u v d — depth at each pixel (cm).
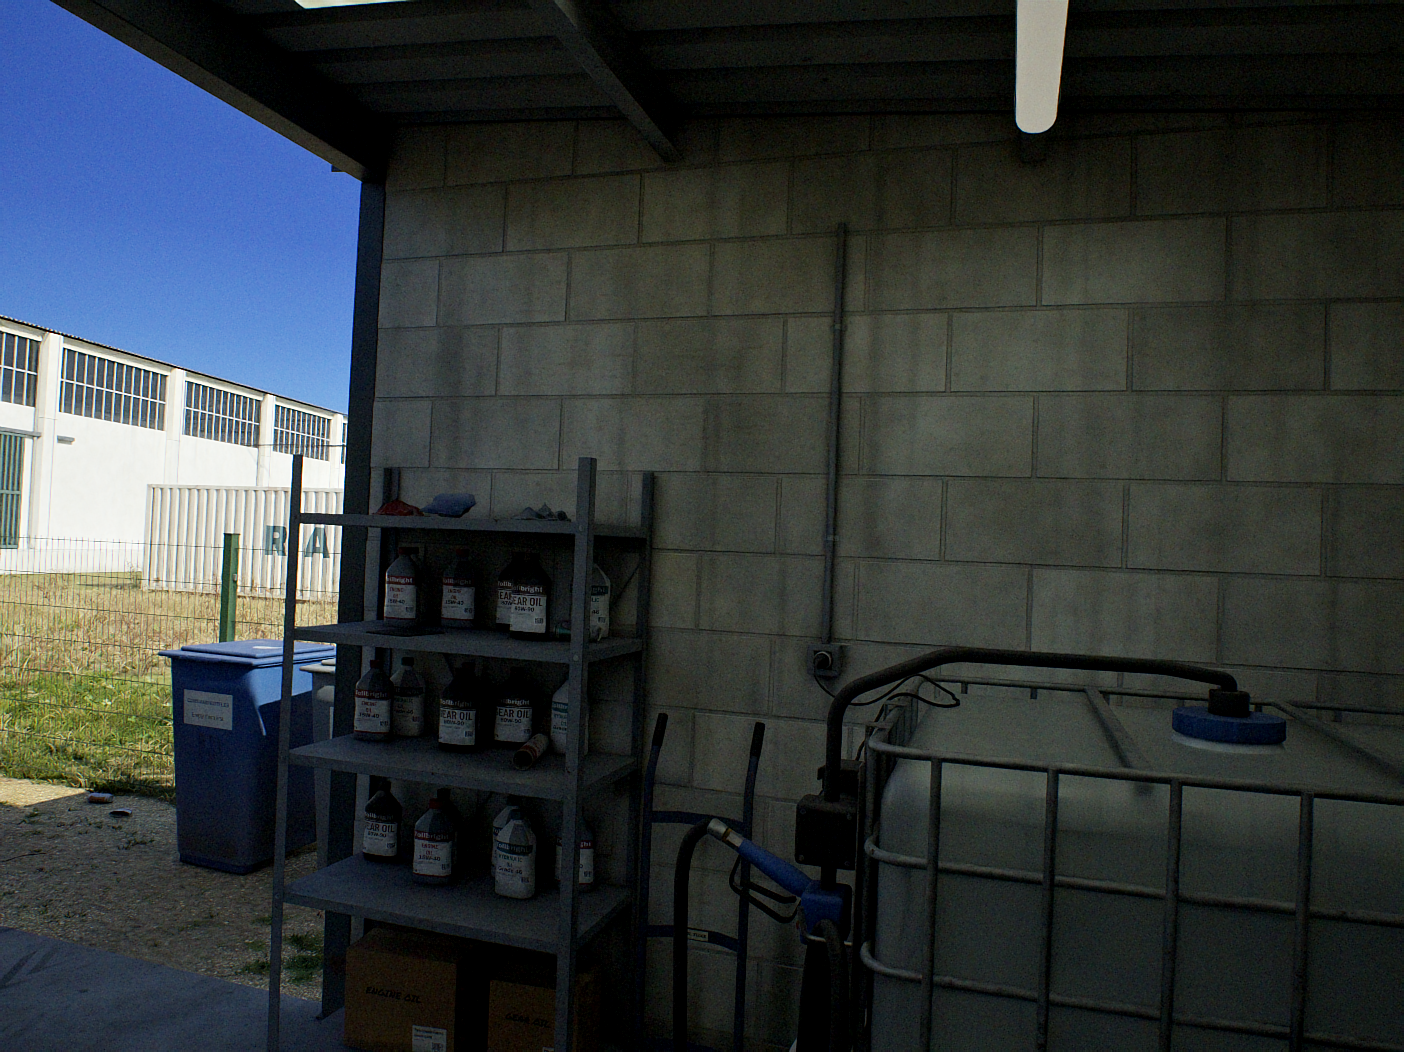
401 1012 267.7
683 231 283.5
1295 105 235.0
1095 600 246.1
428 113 309.3
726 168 280.2
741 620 274.1
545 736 279.8
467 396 303.6
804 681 268.0
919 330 261.9
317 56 274.6
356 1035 270.3
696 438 280.0
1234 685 175.3
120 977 333.4
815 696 267.0
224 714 441.9
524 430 296.8
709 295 280.8
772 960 268.3
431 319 308.4
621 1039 279.6
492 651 246.8
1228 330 238.9
